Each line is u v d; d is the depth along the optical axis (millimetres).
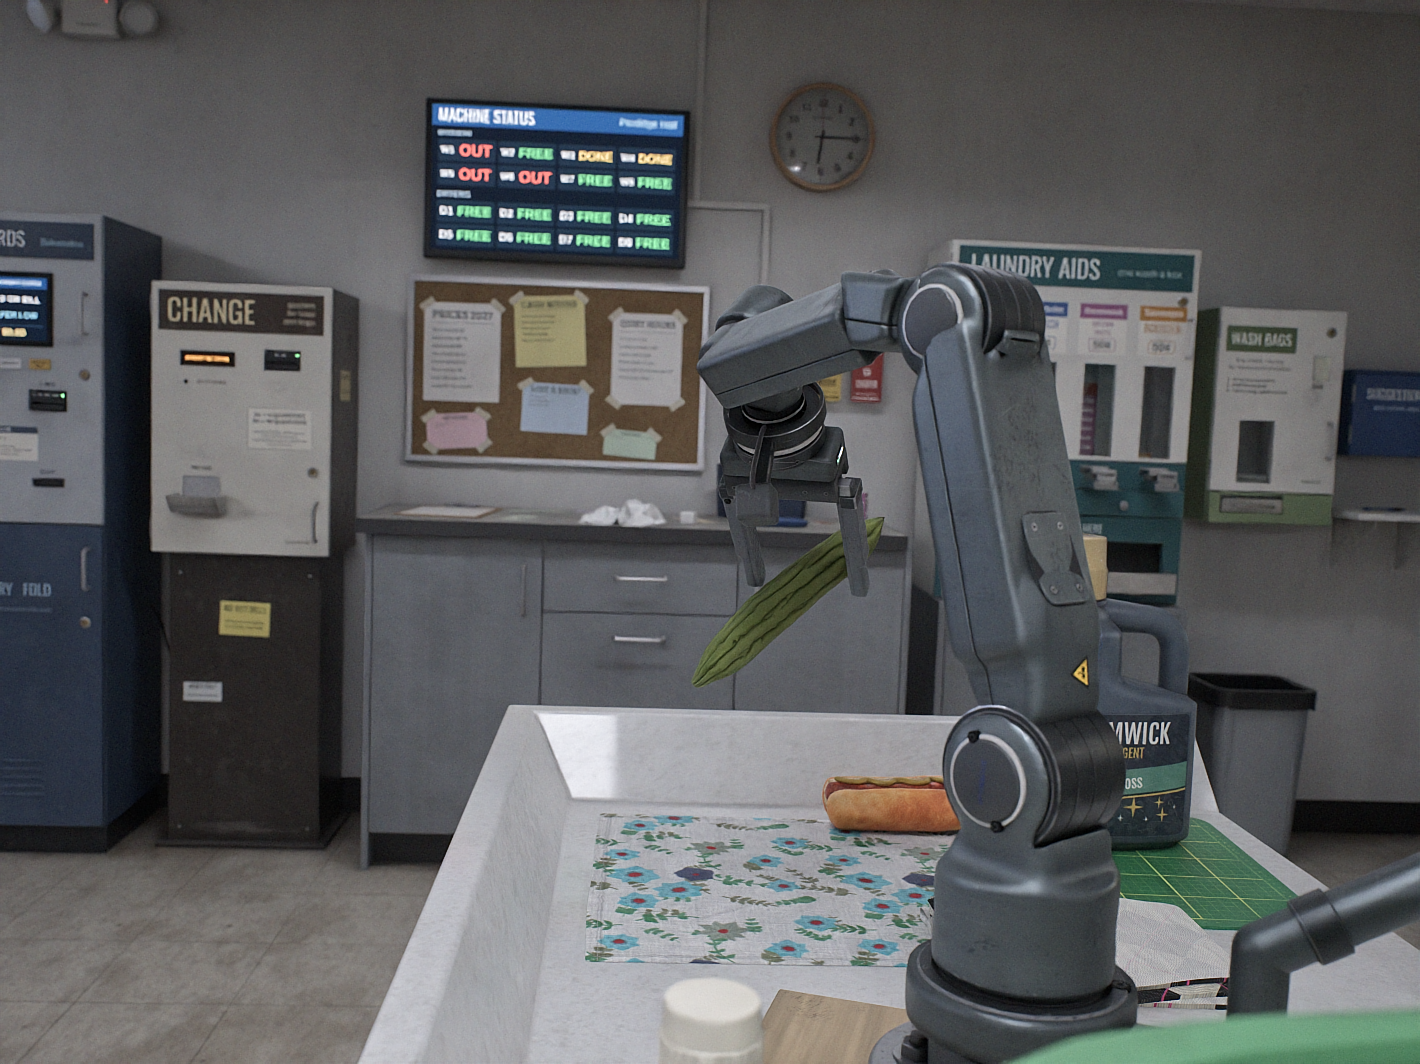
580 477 3845
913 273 3840
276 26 3692
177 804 3551
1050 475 660
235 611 3512
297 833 3573
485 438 3802
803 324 735
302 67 3705
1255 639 3988
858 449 3878
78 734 3392
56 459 3328
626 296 3788
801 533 3356
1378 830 4056
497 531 3318
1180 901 1101
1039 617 625
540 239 3718
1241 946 600
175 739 3535
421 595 3353
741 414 900
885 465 3886
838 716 1394
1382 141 3873
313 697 3543
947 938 648
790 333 742
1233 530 3954
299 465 3438
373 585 3345
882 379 3863
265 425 3424
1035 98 3813
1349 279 3904
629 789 1341
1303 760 4029
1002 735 629
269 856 3489
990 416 639
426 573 3349
